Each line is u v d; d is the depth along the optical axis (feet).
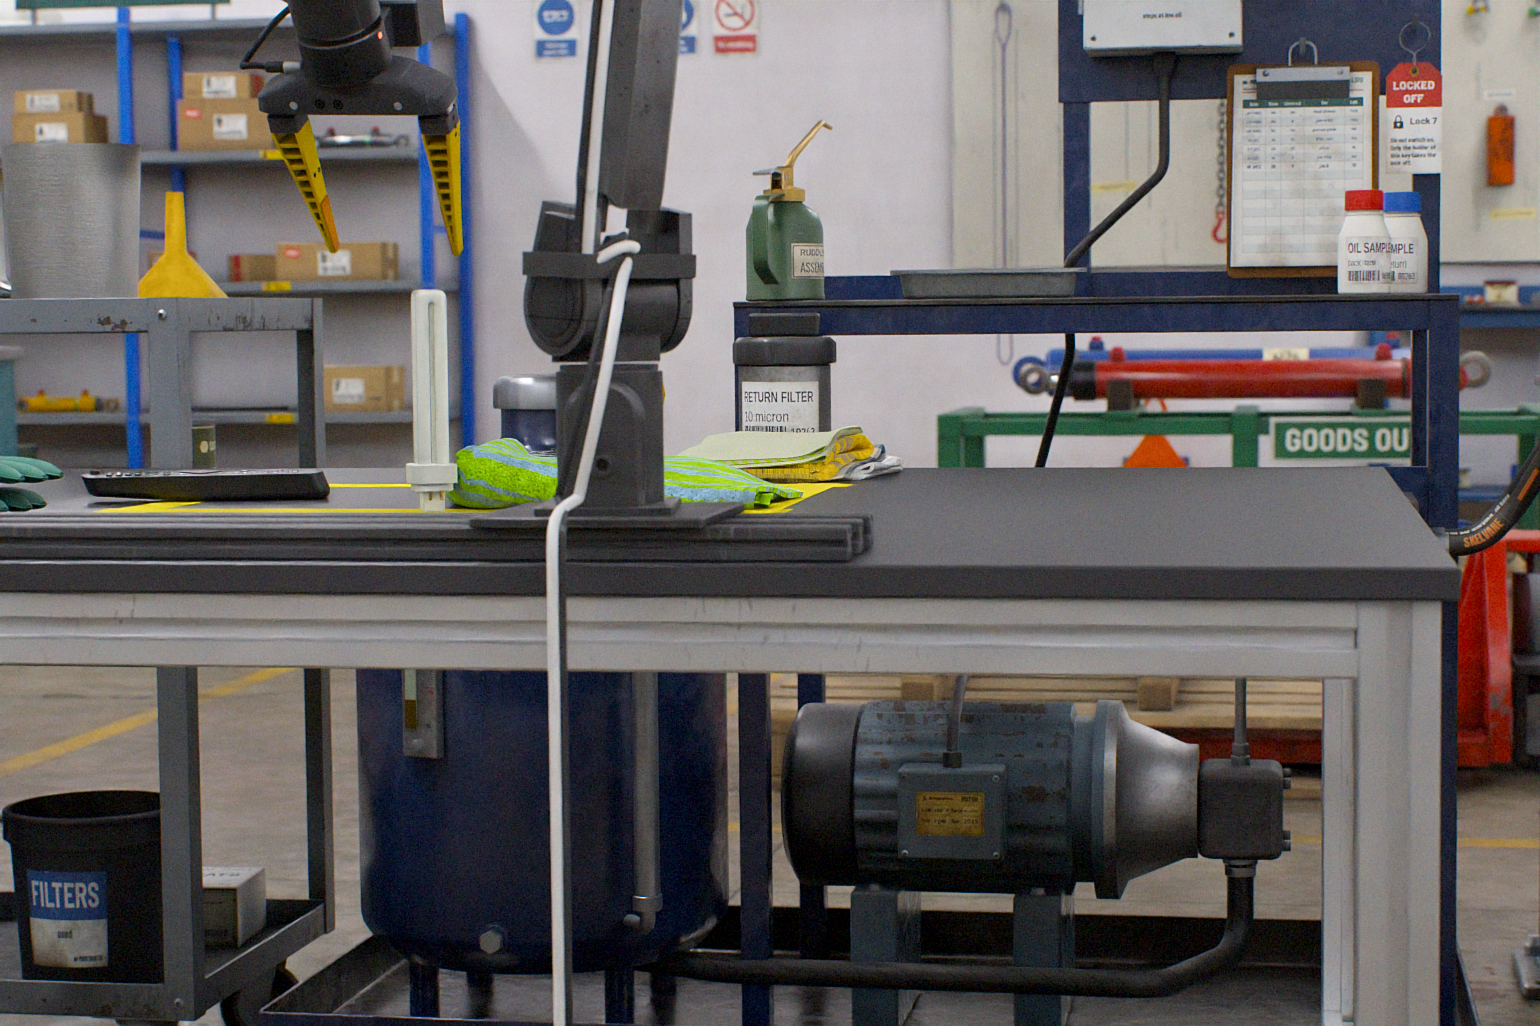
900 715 9.930
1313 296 9.269
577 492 5.347
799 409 9.231
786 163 9.697
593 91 5.478
